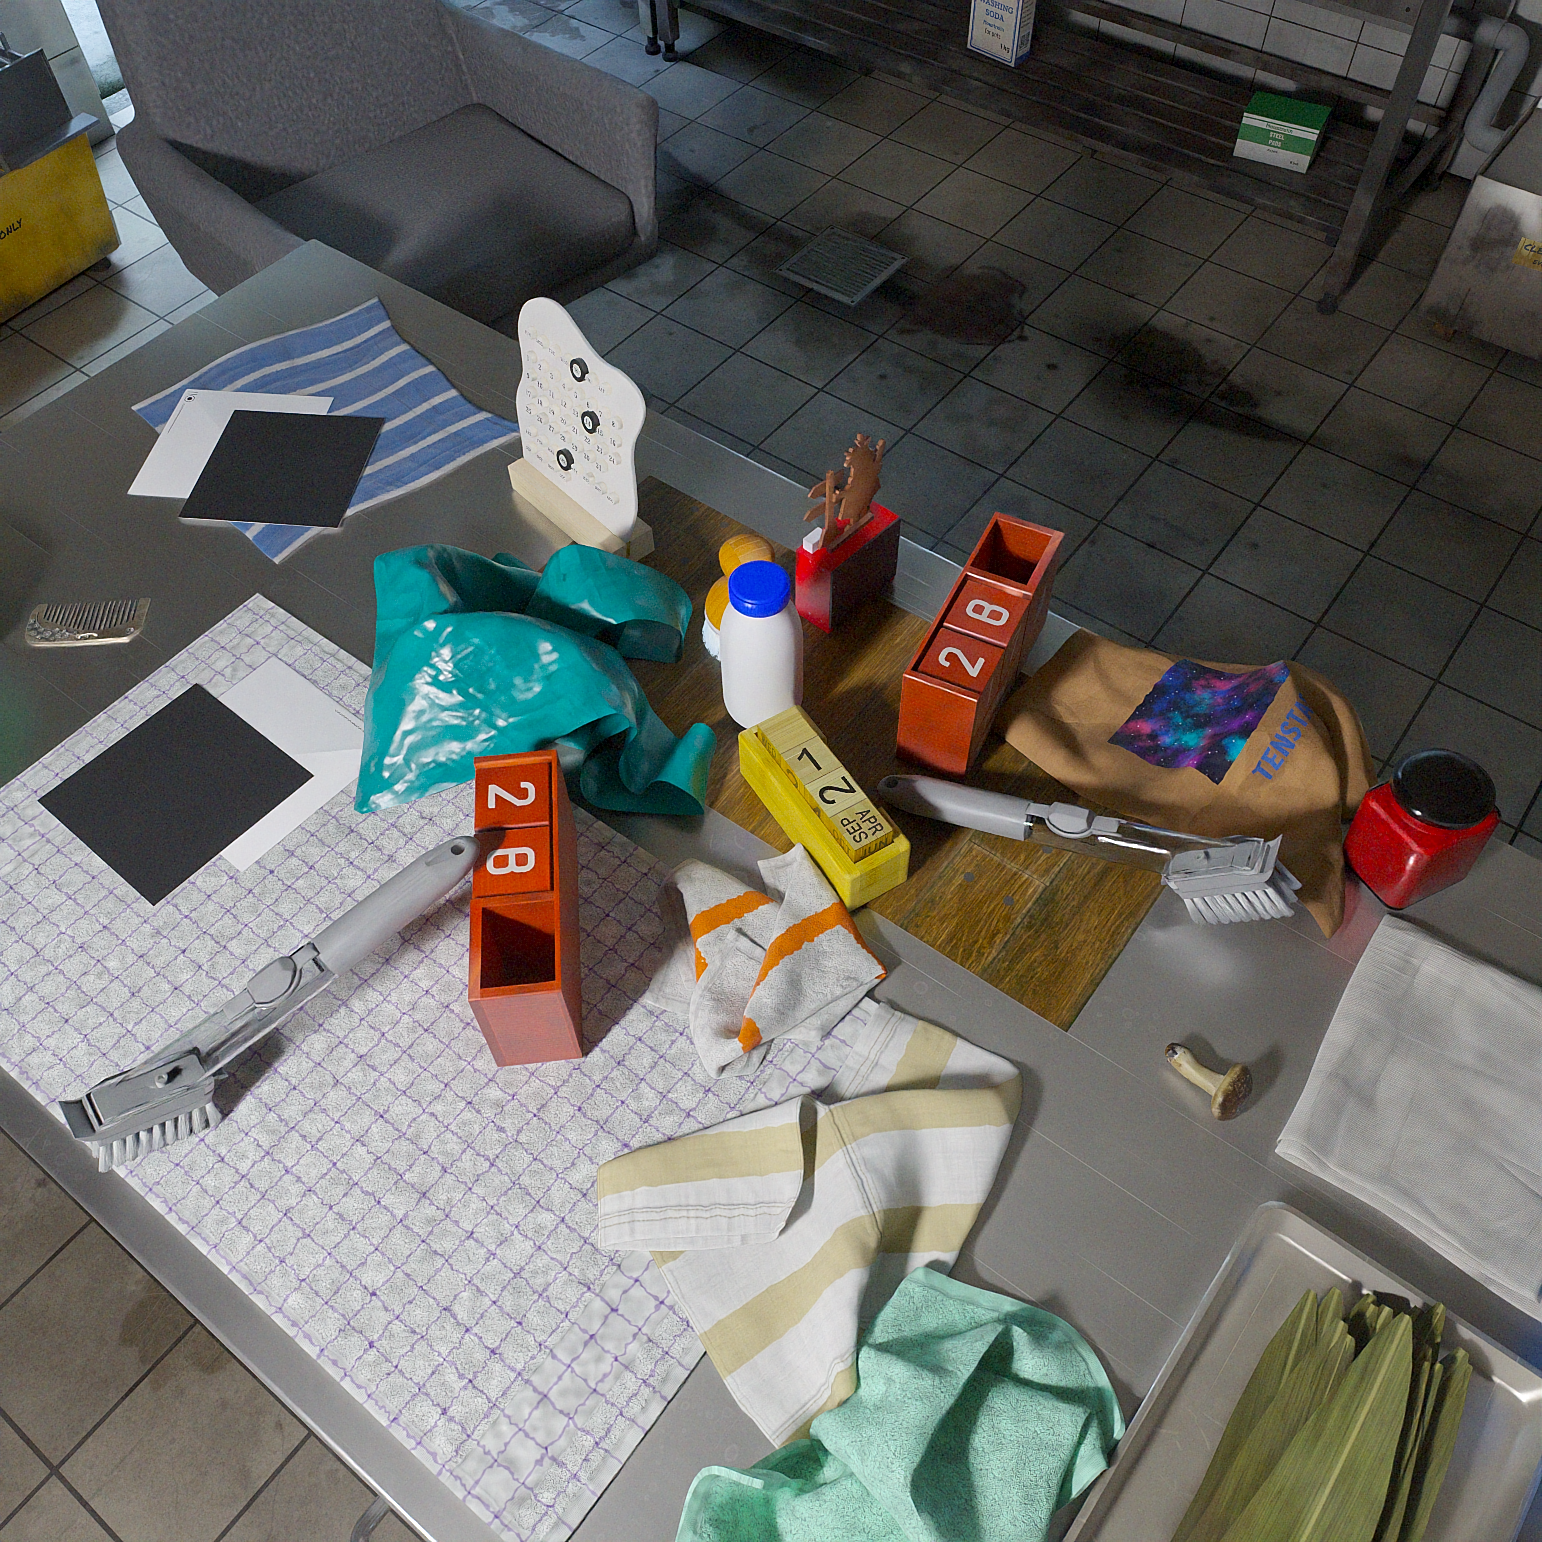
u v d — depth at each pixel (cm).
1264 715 102.1
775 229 287.8
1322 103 303.4
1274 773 100.8
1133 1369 79.3
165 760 105.3
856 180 298.2
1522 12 268.6
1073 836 94.6
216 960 95.2
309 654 111.6
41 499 123.4
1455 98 277.1
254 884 98.8
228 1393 155.4
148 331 270.2
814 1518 72.6
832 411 253.4
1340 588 225.7
